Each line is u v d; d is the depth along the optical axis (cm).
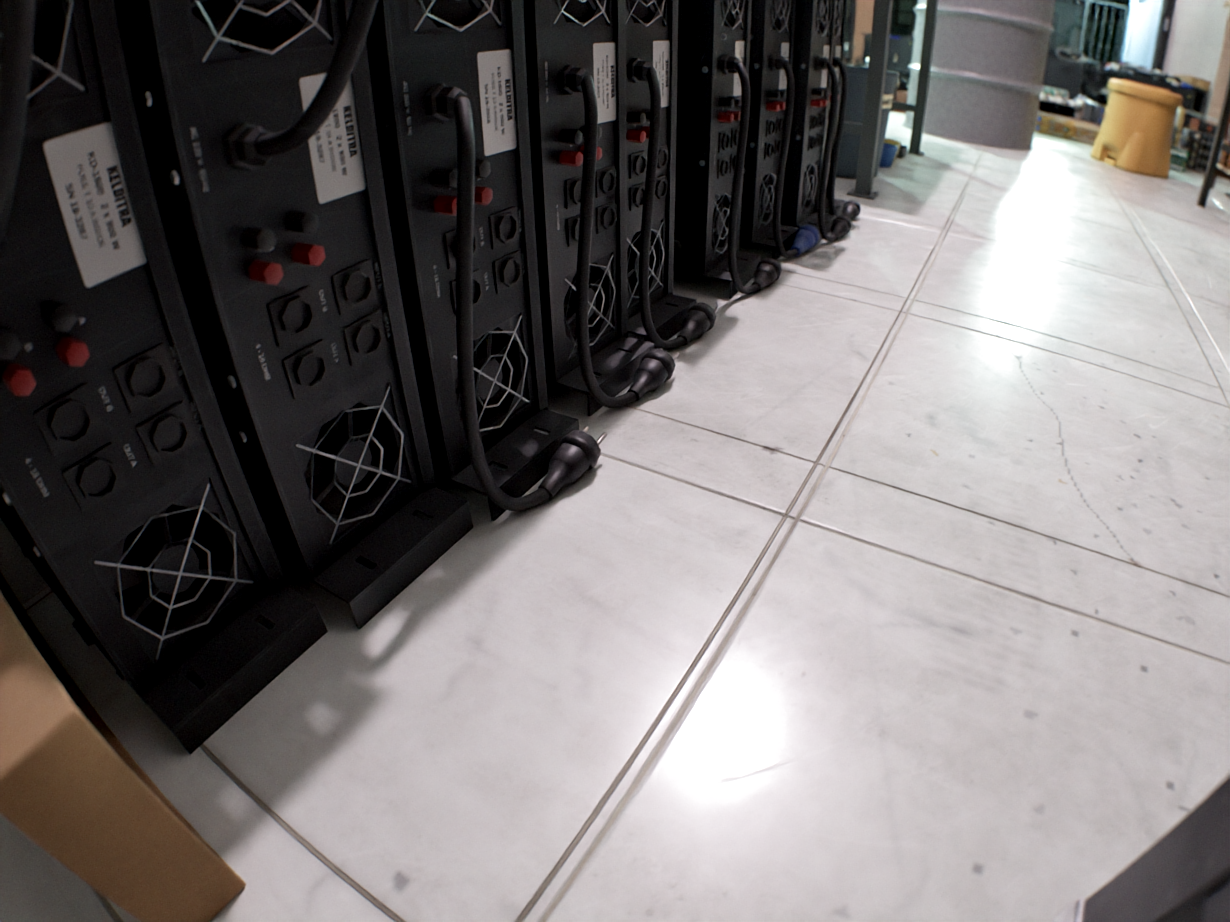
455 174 43.2
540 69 52.0
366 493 51.5
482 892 31.4
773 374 76.9
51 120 23.6
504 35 44.6
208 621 40.5
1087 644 43.5
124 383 31.5
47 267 25.9
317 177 36.8
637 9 65.7
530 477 59.2
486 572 51.2
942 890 30.5
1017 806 34.0
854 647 44.8
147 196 29.2
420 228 44.5
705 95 81.0
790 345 83.2
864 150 146.5
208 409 36.6
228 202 32.3
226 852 31.7
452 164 45.0
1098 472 61.0
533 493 56.9
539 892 31.5
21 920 25.7
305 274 38.5
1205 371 81.4
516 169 51.2
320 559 46.5
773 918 30.1
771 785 36.6
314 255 36.6
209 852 27.5
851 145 163.5
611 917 30.4
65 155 24.8
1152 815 32.0
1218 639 42.4
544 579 50.6
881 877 31.5
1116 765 35.2
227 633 41.7
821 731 39.5
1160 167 241.9
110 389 31.0
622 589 49.8
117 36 24.4
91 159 26.1
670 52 71.0
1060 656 42.9
